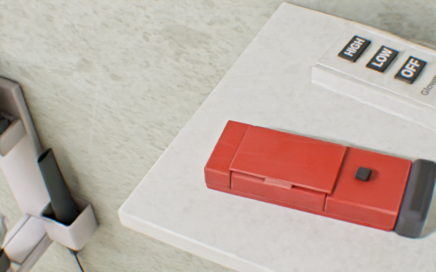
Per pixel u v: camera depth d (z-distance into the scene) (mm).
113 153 910
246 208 454
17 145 990
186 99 753
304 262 427
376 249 431
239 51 659
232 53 666
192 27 663
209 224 447
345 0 558
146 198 462
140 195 463
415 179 431
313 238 438
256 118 503
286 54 545
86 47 762
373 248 432
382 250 430
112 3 688
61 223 1045
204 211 454
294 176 437
